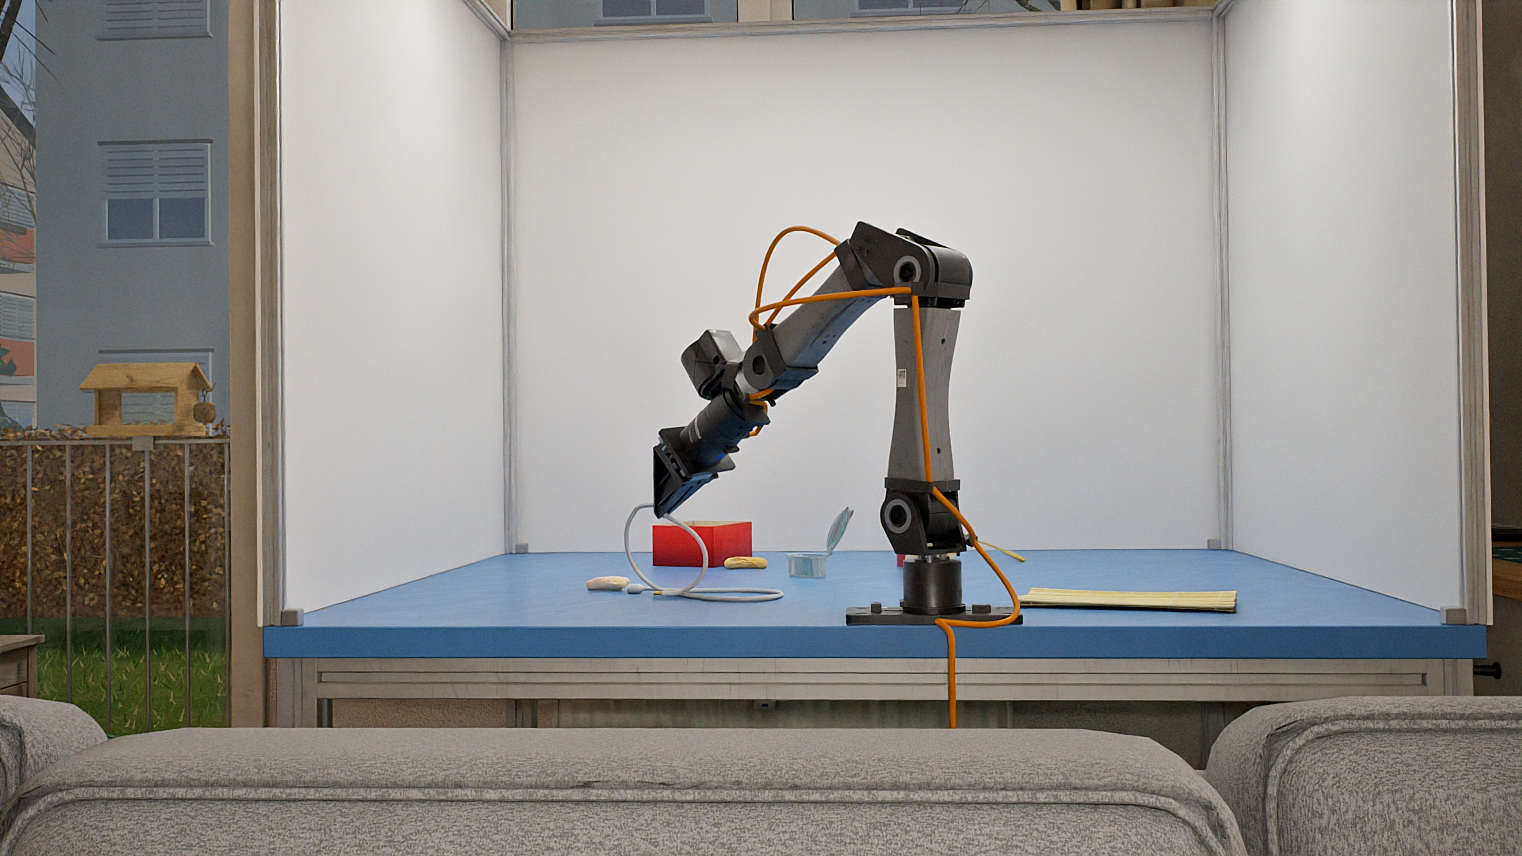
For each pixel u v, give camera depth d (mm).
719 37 2547
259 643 2970
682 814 597
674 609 1653
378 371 1906
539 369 2565
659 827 593
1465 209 1441
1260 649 1451
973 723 2690
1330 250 1907
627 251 2555
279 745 644
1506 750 647
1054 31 2500
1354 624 1453
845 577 2023
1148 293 2481
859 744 633
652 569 2188
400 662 1532
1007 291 2500
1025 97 2502
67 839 606
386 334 1940
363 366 1850
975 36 2510
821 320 1605
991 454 2498
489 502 2450
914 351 1510
